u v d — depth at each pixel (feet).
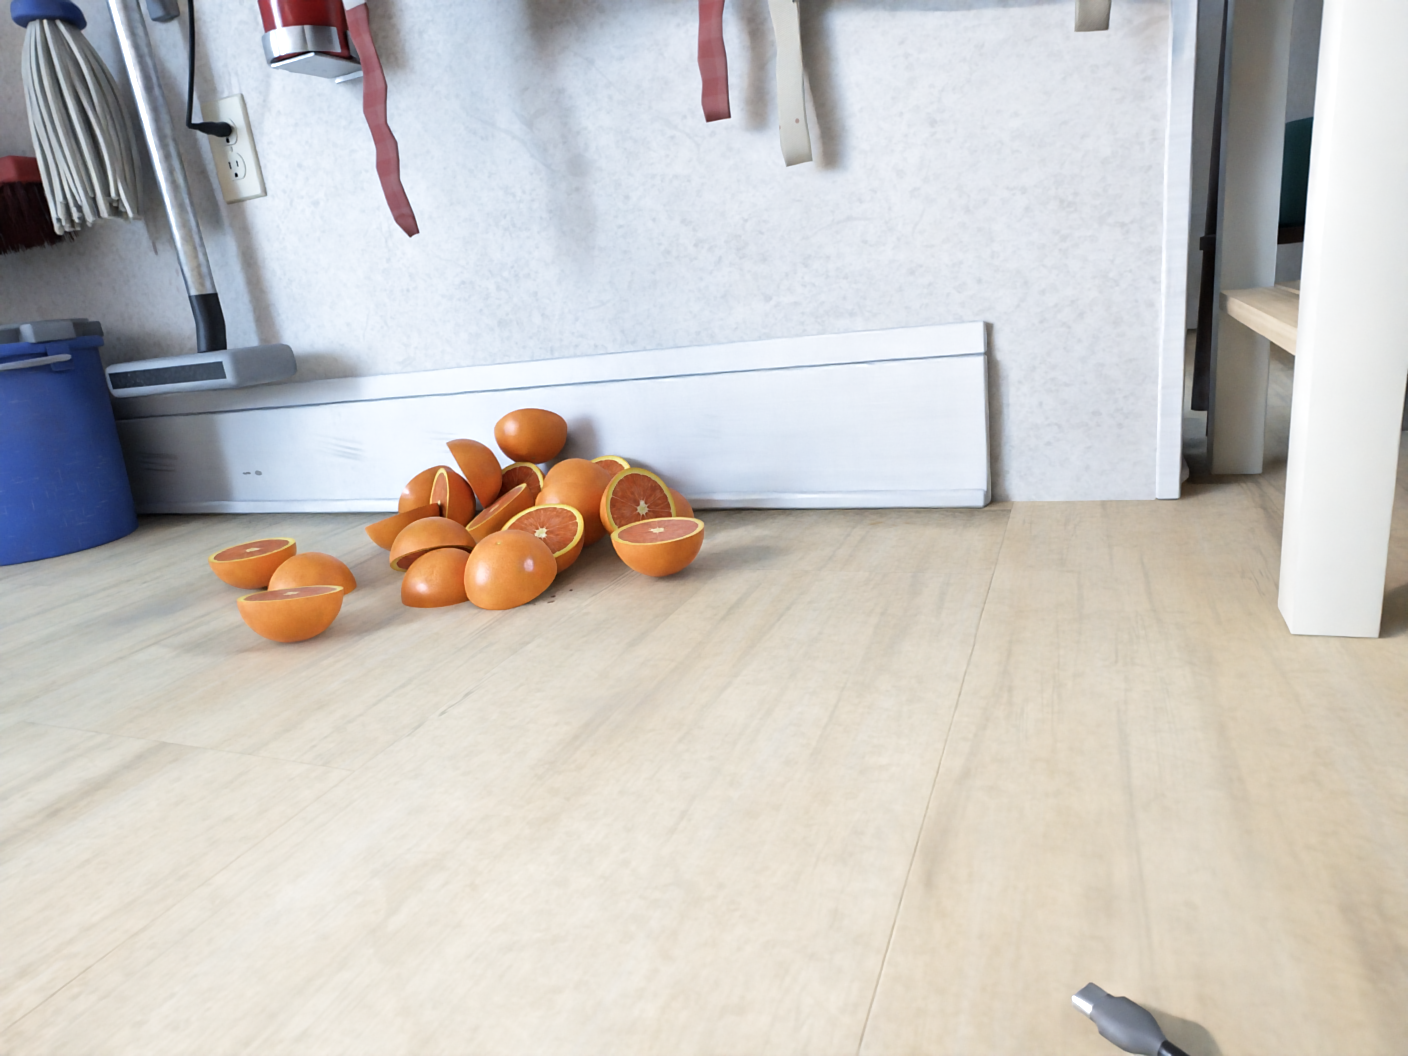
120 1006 1.103
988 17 2.383
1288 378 4.125
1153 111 2.304
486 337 3.312
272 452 3.849
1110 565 2.129
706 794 1.400
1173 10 2.217
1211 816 1.199
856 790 1.361
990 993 0.962
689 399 3.003
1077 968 0.980
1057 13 2.320
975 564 2.249
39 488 3.529
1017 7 2.350
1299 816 1.178
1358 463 1.546
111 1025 1.075
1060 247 2.483
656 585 2.389
